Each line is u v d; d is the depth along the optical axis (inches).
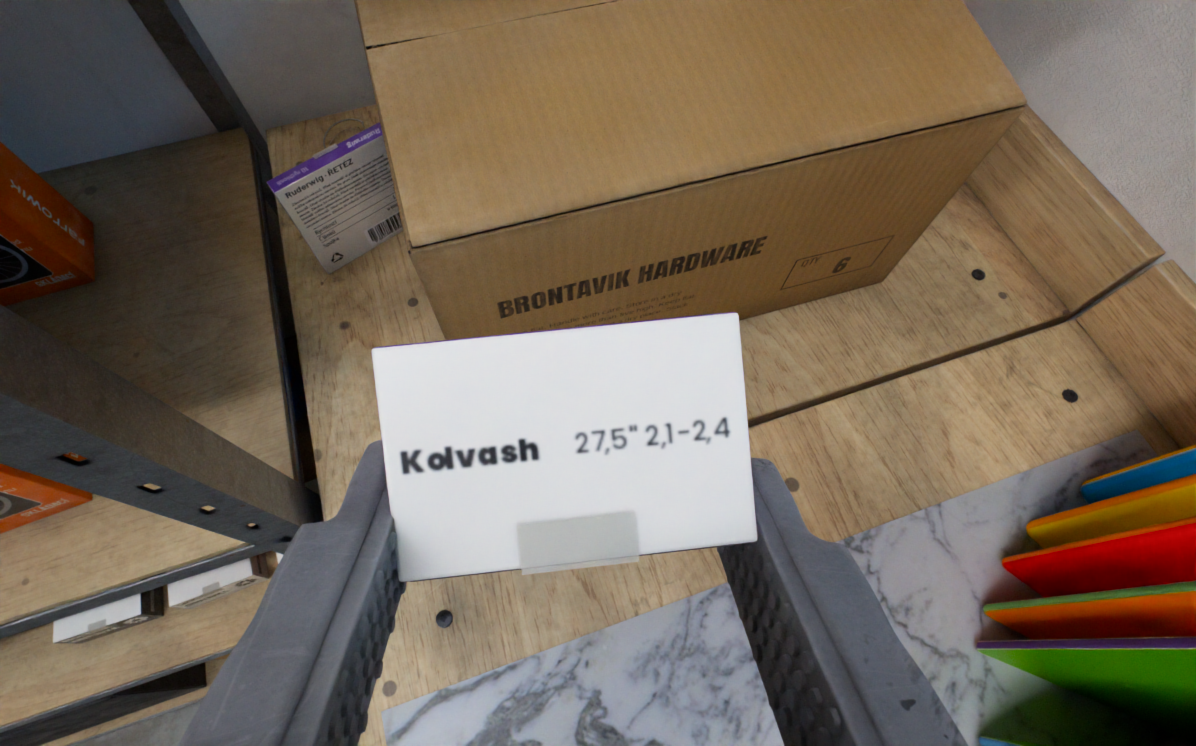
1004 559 16.27
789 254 16.86
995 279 20.78
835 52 14.05
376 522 3.80
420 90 13.27
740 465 3.95
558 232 12.93
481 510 3.89
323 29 21.84
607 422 3.90
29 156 22.35
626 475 3.92
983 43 14.30
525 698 15.11
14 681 28.44
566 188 12.51
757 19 14.32
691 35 14.08
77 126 21.97
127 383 10.67
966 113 13.61
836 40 14.18
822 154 13.33
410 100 13.17
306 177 17.34
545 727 14.84
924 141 13.95
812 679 3.22
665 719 14.92
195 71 21.56
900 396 18.83
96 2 18.88
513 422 3.87
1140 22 16.50
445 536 3.89
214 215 21.87
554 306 15.65
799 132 13.23
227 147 23.34
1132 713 14.74
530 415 3.87
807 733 3.24
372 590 3.43
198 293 20.39
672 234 14.31
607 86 13.48
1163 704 13.17
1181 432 17.92
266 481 15.14
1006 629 15.86
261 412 18.50
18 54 19.41
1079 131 18.86
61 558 16.58
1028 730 14.85
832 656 3.20
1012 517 17.15
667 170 12.76
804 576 3.67
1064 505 17.31
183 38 20.49
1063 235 19.61
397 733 14.77
